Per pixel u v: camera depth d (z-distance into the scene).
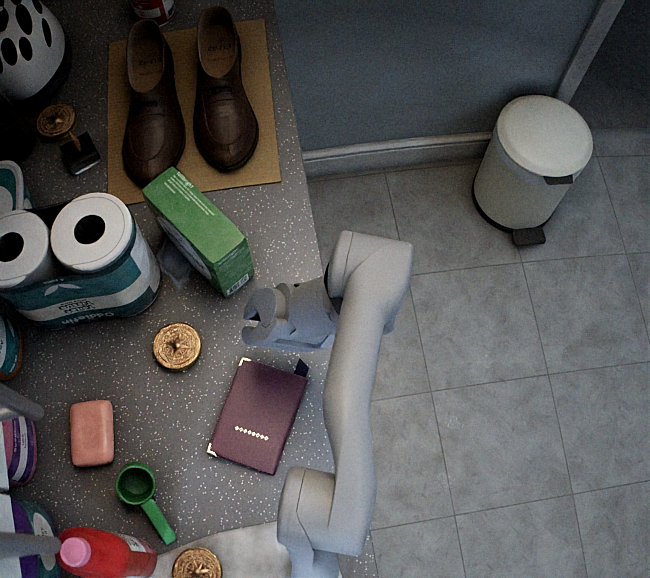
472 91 1.672
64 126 1.030
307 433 1.048
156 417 1.038
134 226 0.859
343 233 0.639
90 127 1.048
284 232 1.057
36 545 0.440
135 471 1.019
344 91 1.602
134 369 1.039
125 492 1.012
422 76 1.580
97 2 1.058
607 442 2.001
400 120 1.777
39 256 0.838
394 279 0.632
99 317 1.018
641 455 2.005
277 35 1.070
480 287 1.999
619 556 1.991
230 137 1.016
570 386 2.001
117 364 1.038
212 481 1.038
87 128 1.048
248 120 1.025
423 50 1.472
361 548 0.621
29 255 0.838
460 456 1.978
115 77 1.051
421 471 1.972
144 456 1.035
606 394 2.006
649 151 2.047
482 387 1.988
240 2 1.069
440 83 1.620
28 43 0.944
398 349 1.981
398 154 1.932
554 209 1.932
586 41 1.455
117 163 1.045
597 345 2.010
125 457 1.033
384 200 1.996
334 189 1.990
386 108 1.708
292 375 1.037
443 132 1.870
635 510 1.998
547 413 1.995
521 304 2.003
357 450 0.592
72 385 1.033
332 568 0.699
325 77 1.529
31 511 0.945
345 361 0.603
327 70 1.502
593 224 2.025
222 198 1.054
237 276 1.000
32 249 0.838
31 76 0.960
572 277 2.015
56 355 1.033
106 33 1.056
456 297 1.995
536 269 2.010
